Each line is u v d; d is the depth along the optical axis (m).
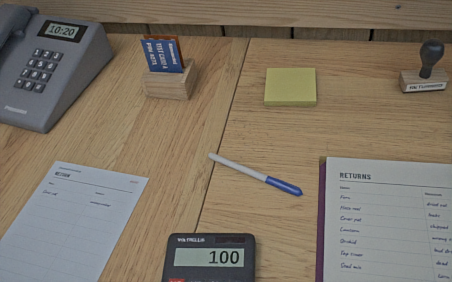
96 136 0.624
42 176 0.584
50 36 0.700
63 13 0.776
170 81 0.633
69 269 0.485
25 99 0.652
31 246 0.511
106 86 0.699
